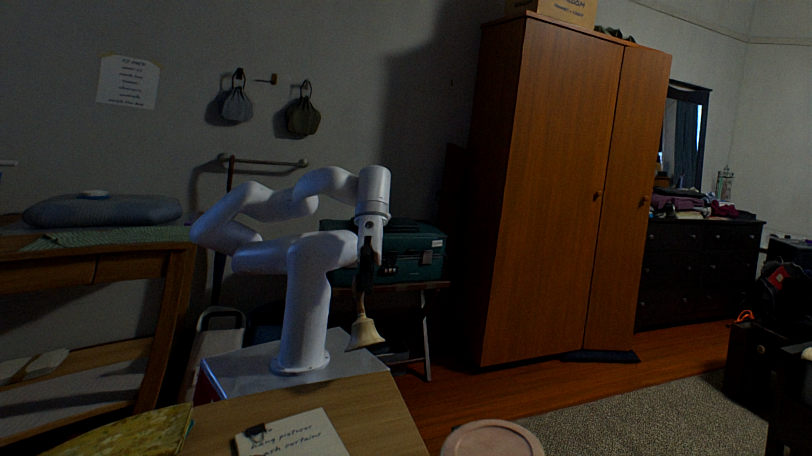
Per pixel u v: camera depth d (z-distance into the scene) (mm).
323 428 854
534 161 2524
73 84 2023
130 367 1974
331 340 1277
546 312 2679
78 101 2032
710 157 4250
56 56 2001
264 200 1228
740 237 3850
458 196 2754
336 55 2496
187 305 2210
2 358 2064
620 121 2810
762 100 4290
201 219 1189
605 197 2823
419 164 2796
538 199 2565
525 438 505
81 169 2056
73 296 2101
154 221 1922
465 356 2690
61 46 2003
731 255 3810
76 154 2046
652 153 2868
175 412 830
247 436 819
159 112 2144
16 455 1886
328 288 1140
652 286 3347
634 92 2816
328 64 2480
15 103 1976
